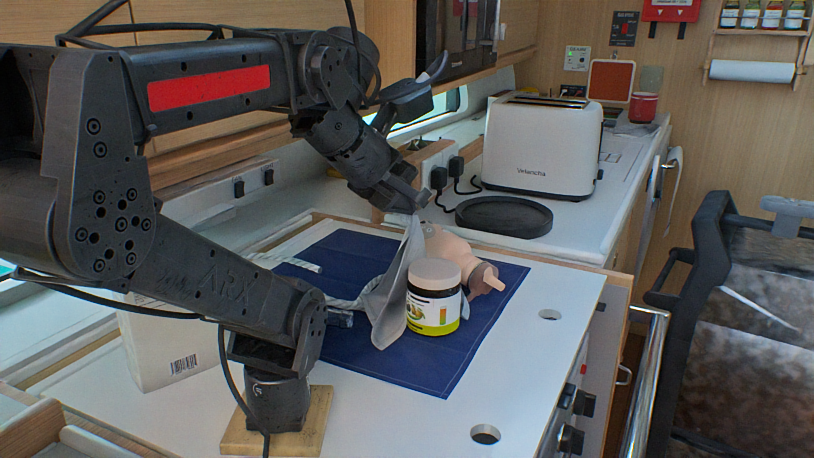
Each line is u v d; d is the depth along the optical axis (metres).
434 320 0.726
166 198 0.726
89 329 0.755
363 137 0.586
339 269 0.917
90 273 0.303
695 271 1.259
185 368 0.657
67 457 0.552
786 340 1.194
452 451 0.562
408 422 0.599
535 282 0.885
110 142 0.302
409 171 0.628
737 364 1.260
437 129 1.800
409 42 1.105
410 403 0.626
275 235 1.045
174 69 0.356
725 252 1.226
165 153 0.770
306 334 0.536
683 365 1.318
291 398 0.553
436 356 0.704
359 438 0.577
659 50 2.034
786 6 1.839
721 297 1.246
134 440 0.583
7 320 0.763
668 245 2.247
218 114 0.399
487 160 1.259
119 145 0.308
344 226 1.083
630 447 0.636
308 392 0.577
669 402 1.365
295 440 0.554
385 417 0.605
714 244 1.233
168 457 0.553
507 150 1.225
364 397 0.634
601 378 0.979
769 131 1.972
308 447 0.547
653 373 0.760
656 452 1.425
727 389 1.289
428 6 1.108
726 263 1.227
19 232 0.298
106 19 0.642
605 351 0.958
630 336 2.413
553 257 0.967
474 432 0.599
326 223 1.098
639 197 1.435
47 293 0.830
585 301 0.833
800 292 1.172
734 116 2.002
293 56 0.475
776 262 1.236
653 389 0.734
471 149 1.477
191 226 0.728
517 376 0.671
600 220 1.122
